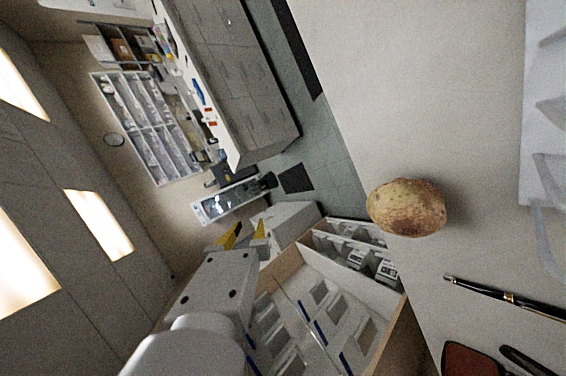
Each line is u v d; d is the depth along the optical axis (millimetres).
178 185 3260
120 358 1409
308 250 1456
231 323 108
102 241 1876
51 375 992
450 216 246
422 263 326
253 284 150
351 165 1381
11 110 1637
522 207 182
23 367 908
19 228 1207
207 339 83
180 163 3324
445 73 183
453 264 275
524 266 203
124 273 1945
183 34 1165
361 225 1449
